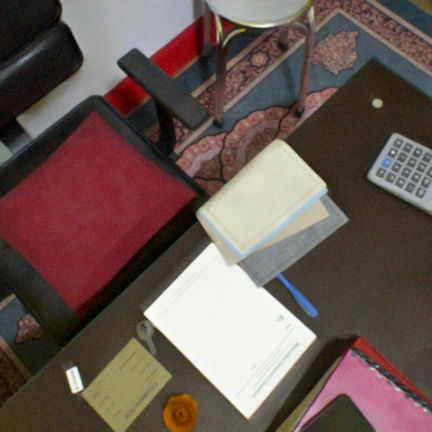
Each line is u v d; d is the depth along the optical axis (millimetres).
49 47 1033
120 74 1563
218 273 741
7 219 1040
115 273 1024
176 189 1075
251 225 775
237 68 1812
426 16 1884
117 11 1355
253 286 732
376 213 790
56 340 1020
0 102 1024
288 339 702
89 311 1032
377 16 1890
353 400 616
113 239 1009
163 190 1062
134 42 1505
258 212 784
